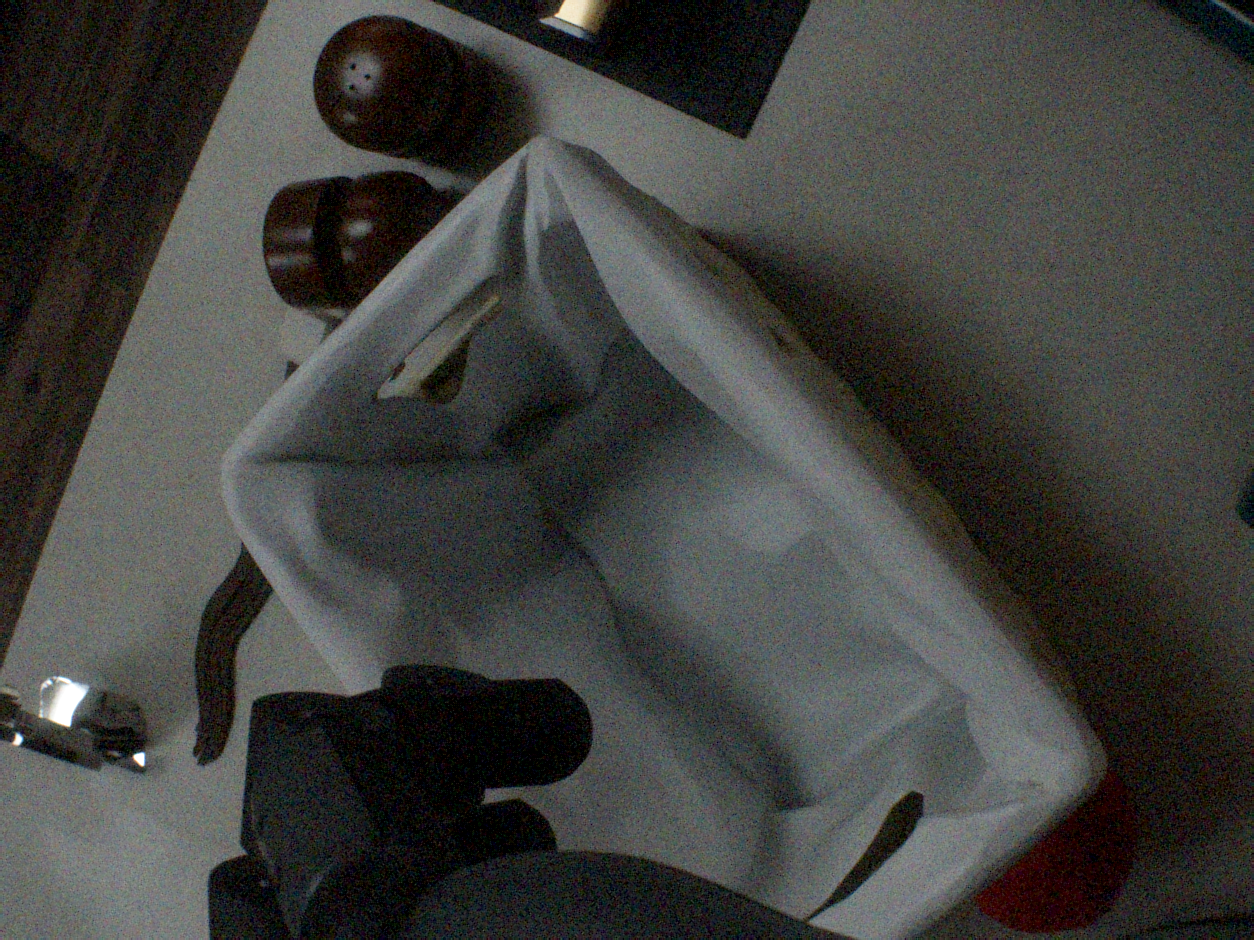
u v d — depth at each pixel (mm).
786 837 487
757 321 463
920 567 379
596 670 482
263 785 153
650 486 537
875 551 387
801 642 522
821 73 519
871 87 514
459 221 413
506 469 518
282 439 440
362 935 118
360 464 467
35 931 672
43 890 667
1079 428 500
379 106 509
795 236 527
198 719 627
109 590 637
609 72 541
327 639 436
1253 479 448
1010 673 374
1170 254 485
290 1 586
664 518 539
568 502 543
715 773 486
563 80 550
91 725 647
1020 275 502
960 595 377
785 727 528
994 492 511
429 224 538
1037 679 374
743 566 526
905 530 381
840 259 522
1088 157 491
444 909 115
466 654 462
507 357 482
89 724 647
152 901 645
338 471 454
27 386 1778
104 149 1714
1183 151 480
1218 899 494
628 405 536
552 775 198
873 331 520
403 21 515
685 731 496
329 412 440
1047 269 499
